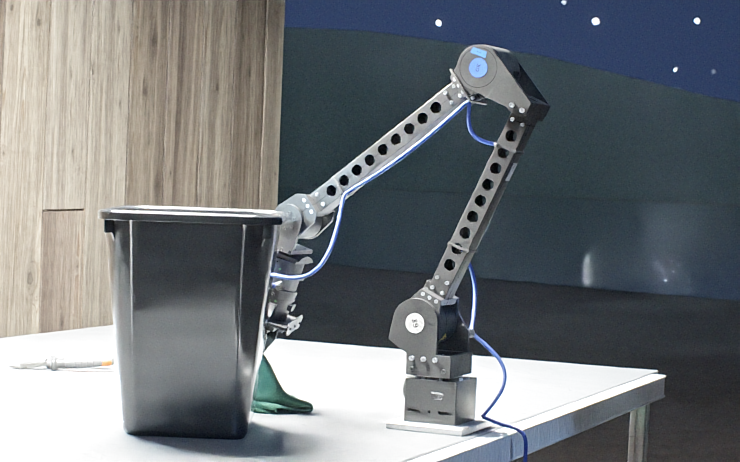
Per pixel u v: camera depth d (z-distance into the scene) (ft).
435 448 7.879
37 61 13.537
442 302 8.421
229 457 7.416
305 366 10.914
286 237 8.742
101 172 14.496
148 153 15.167
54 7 13.695
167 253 7.738
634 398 10.523
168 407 7.851
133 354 7.812
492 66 8.202
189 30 15.689
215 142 16.262
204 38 15.952
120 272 7.777
